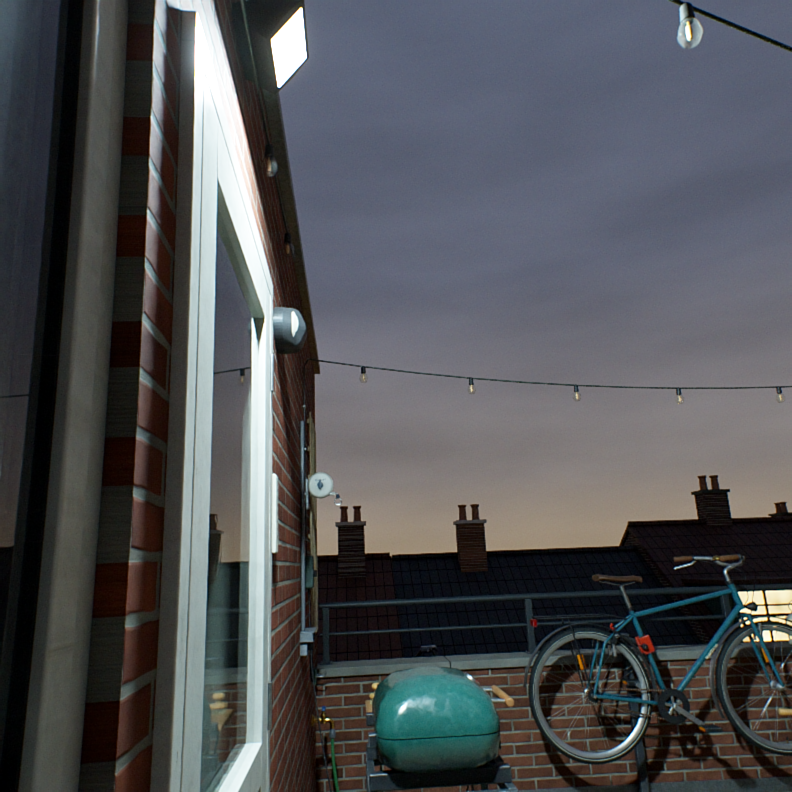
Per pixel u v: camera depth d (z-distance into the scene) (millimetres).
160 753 733
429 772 2067
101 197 685
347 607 4274
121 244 743
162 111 835
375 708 2239
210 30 1173
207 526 936
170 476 804
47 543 564
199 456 895
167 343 824
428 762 2032
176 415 822
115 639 646
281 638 2101
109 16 730
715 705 3833
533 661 4096
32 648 544
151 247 767
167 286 831
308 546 3601
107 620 650
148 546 728
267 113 2050
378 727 2074
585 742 4030
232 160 1237
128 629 659
